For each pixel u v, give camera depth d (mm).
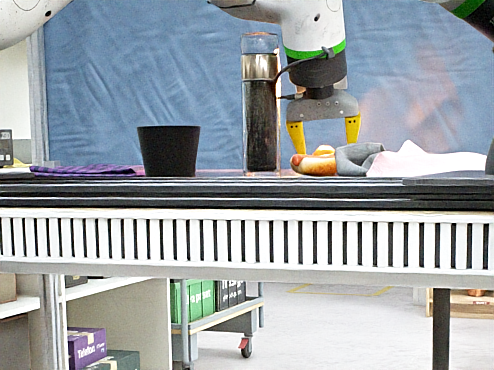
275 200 883
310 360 4455
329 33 1667
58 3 1055
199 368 4324
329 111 1773
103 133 2376
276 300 6202
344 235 826
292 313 5713
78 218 904
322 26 1655
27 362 3044
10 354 2961
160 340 3767
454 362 4371
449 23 2066
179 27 2268
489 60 2053
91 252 905
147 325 3775
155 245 882
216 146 2286
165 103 2309
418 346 4730
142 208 916
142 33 2298
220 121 2273
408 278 852
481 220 783
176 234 877
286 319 5517
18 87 3586
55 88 2403
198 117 2291
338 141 2193
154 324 3765
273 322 5429
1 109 3500
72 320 3883
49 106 2413
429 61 2094
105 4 2322
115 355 3561
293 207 879
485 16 1059
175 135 1410
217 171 2260
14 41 1027
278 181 980
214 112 2275
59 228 916
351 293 6454
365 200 856
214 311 4216
